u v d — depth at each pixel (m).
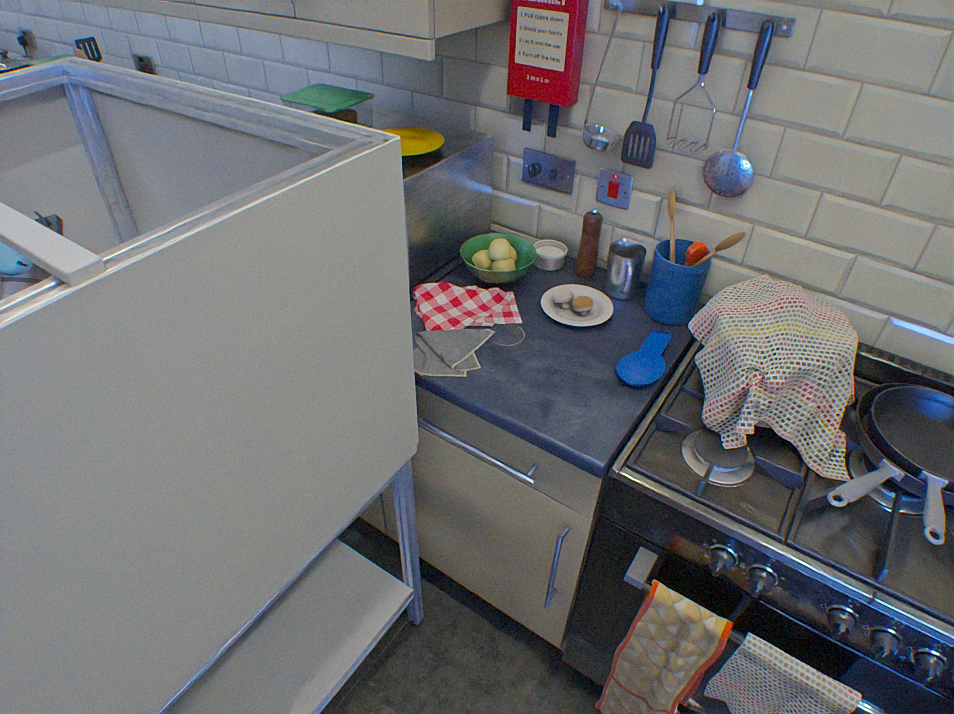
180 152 1.198
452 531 1.551
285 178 0.744
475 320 1.365
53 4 2.502
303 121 0.904
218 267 0.671
